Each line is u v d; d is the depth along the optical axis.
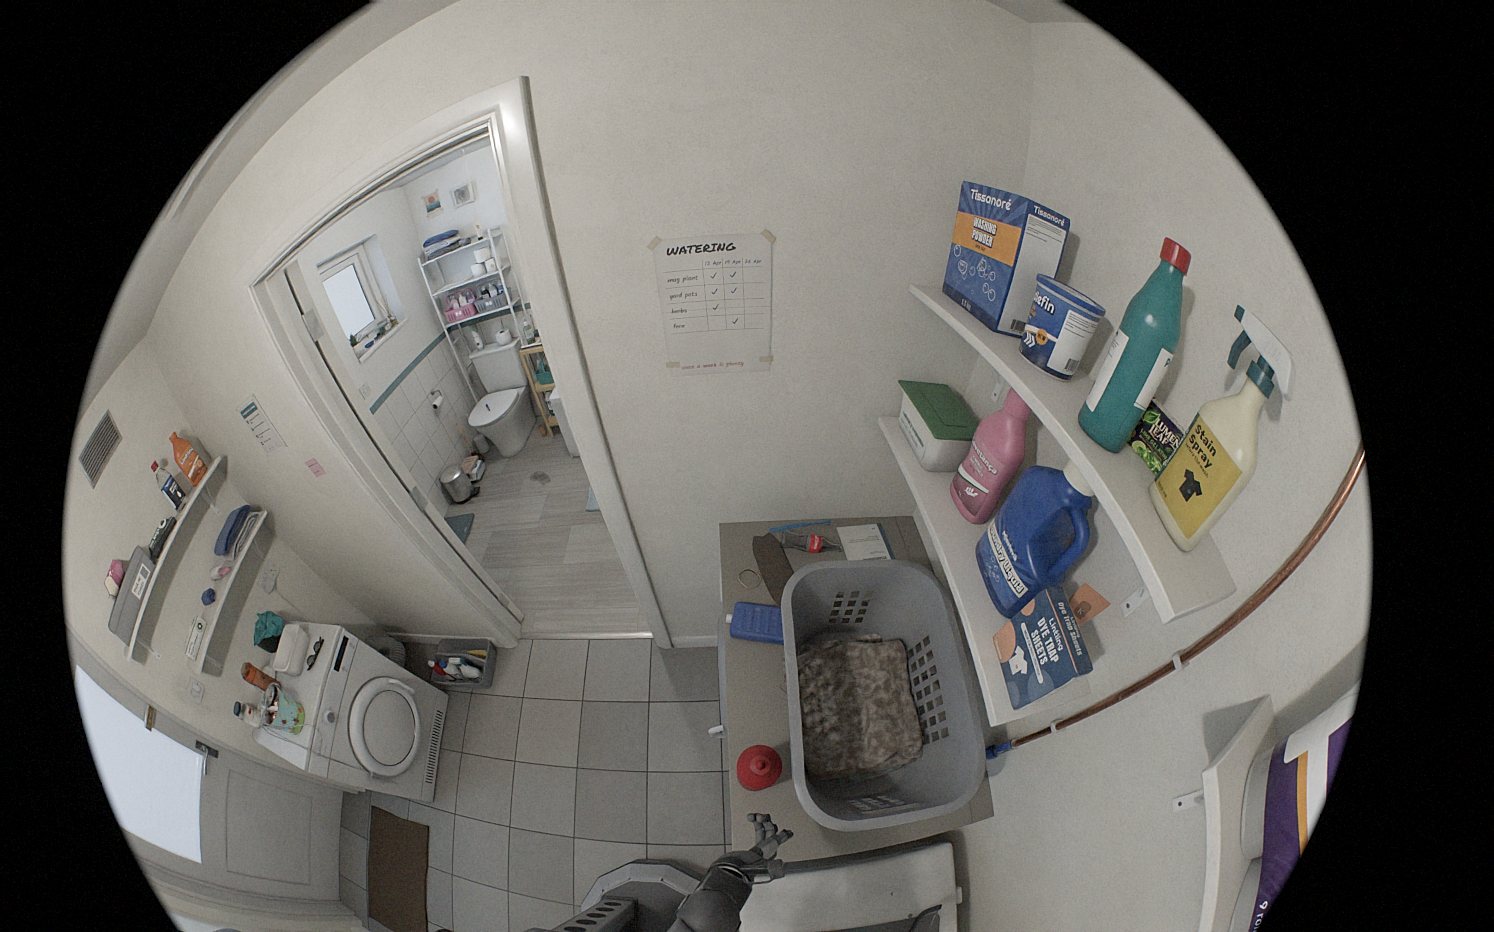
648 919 1.016
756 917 0.630
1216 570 0.193
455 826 1.368
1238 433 0.113
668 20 0.186
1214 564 0.198
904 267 0.572
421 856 1.230
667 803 1.495
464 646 1.901
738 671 0.923
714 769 1.580
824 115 0.345
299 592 1.224
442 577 1.375
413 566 1.323
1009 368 0.385
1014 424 0.495
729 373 0.787
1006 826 0.599
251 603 0.908
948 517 0.667
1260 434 0.113
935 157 0.373
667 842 1.393
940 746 0.664
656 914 1.029
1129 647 0.371
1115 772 0.348
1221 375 0.154
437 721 1.617
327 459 0.830
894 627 0.894
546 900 1.205
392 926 0.938
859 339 0.713
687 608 1.624
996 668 0.495
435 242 1.639
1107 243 0.258
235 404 0.542
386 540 1.178
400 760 1.247
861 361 0.756
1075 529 0.389
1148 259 0.197
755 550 1.120
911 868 0.659
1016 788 0.601
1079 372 0.411
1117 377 0.238
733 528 1.174
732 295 0.642
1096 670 0.440
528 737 1.663
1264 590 0.121
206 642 0.545
